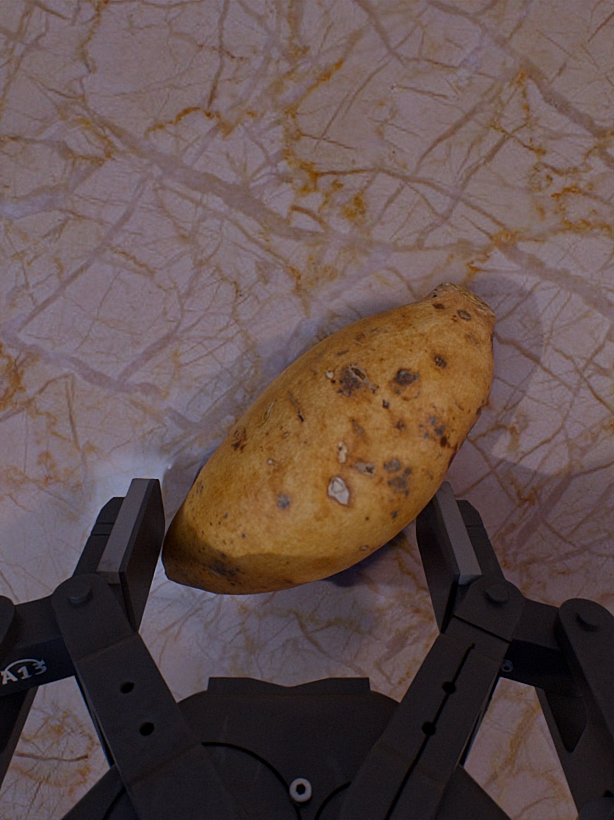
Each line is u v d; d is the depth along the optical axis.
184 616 0.187
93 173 0.180
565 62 0.174
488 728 0.186
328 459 0.134
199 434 0.184
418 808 0.083
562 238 0.177
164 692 0.100
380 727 0.102
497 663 0.107
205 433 0.183
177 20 0.177
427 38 0.175
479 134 0.176
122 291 0.182
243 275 0.180
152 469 0.185
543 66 0.174
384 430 0.135
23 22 0.178
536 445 0.181
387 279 0.179
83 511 0.186
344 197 0.178
